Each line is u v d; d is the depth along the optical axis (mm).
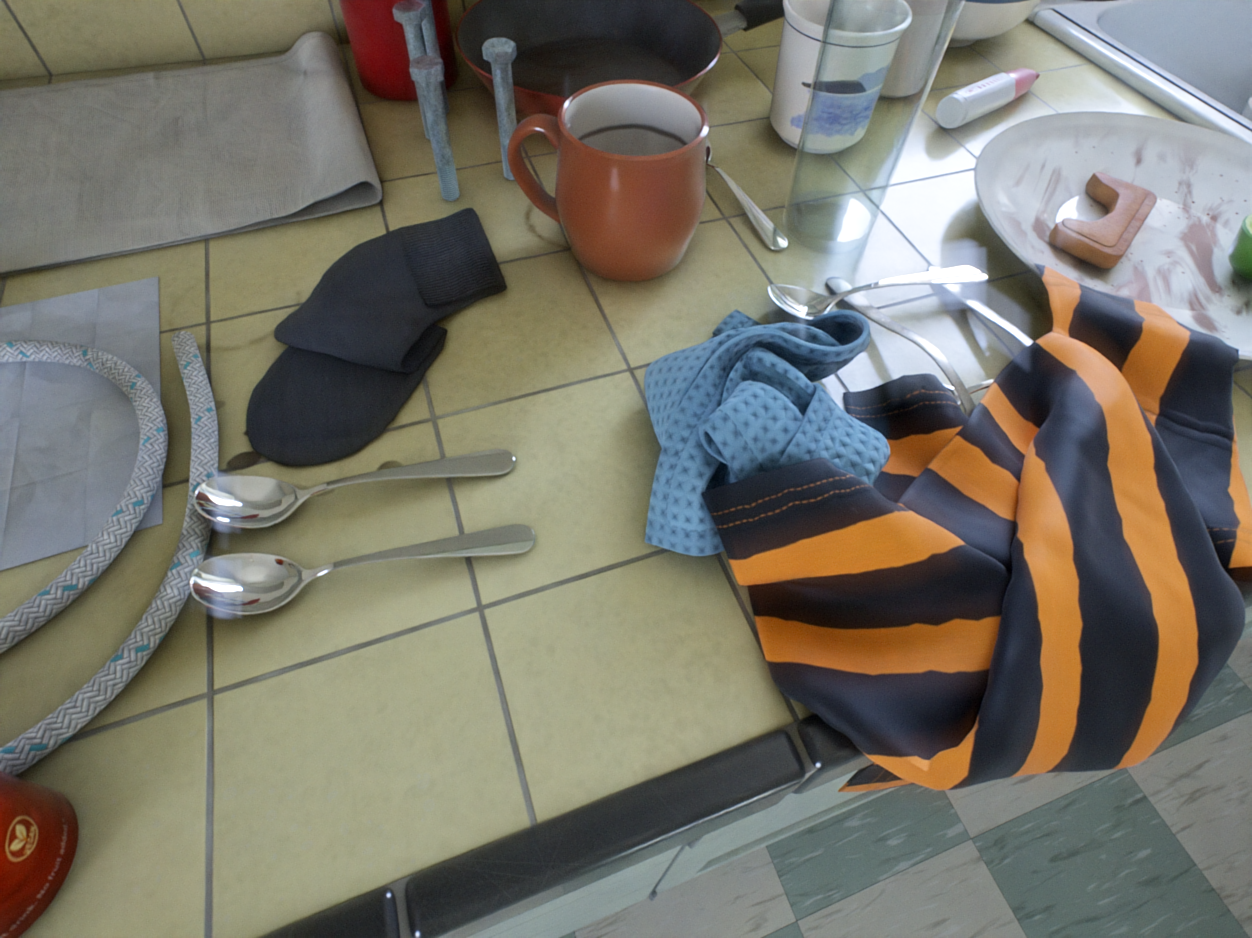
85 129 493
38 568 303
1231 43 762
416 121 527
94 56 544
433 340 382
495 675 283
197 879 239
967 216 481
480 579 307
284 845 245
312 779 258
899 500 316
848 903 1017
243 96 528
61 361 365
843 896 1022
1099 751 280
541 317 406
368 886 239
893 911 1014
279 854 243
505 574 309
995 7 571
